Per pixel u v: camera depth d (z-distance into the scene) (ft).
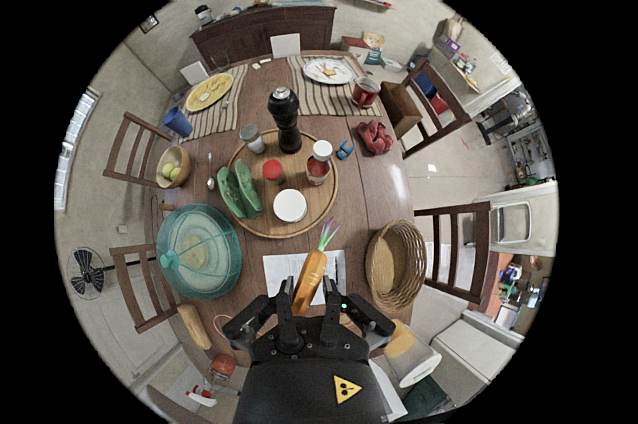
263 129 1.306
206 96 1.311
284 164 1.180
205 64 3.363
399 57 3.659
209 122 1.309
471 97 2.077
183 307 1.089
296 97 0.635
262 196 1.163
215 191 1.266
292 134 0.939
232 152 1.290
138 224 3.167
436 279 1.574
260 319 0.376
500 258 3.620
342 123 1.315
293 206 0.858
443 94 1.069
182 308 1.063
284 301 0.397
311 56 1.366
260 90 1.343
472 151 3.957
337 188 1.273
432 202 3.767
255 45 2.646
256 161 1.181
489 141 4.043
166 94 3.602
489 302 3.421
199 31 1.213
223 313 1.190
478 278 0.857
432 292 3.577
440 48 1.584
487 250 0.796
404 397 2.954
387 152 1.259
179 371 2.064
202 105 1.303
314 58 1.383
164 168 1.073
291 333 0.251
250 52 2.898
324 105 1.318
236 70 1.368
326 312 0.327
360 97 1.147
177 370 2.015
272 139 1.194
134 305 0.833
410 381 0.442
